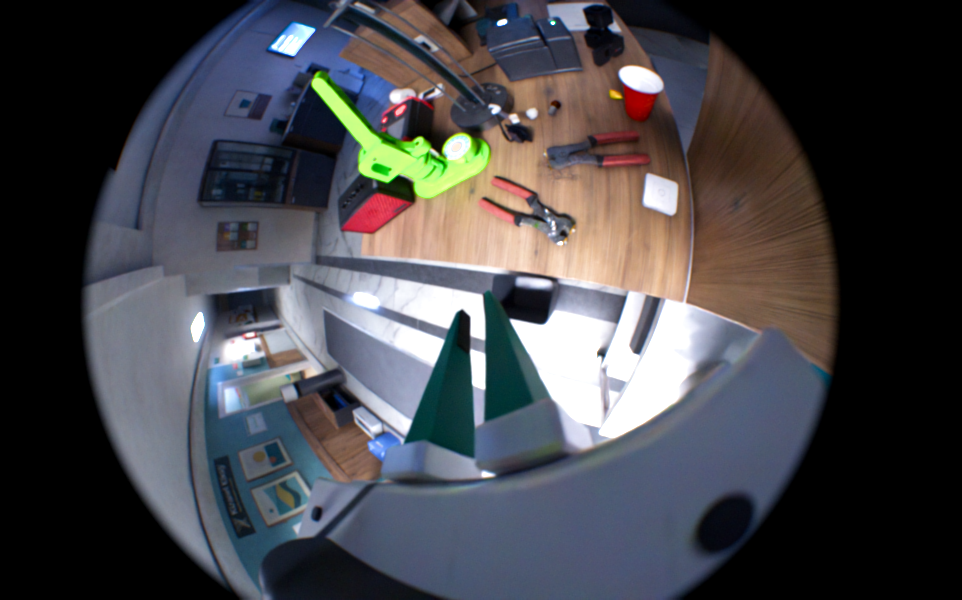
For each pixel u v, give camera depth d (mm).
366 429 2253
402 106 397
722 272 116
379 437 2077
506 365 57
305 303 3293
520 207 382
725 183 80
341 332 2448
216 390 1829
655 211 242
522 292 1144
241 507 541
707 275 156
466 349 97
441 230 493
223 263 1545
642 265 275
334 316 2515
